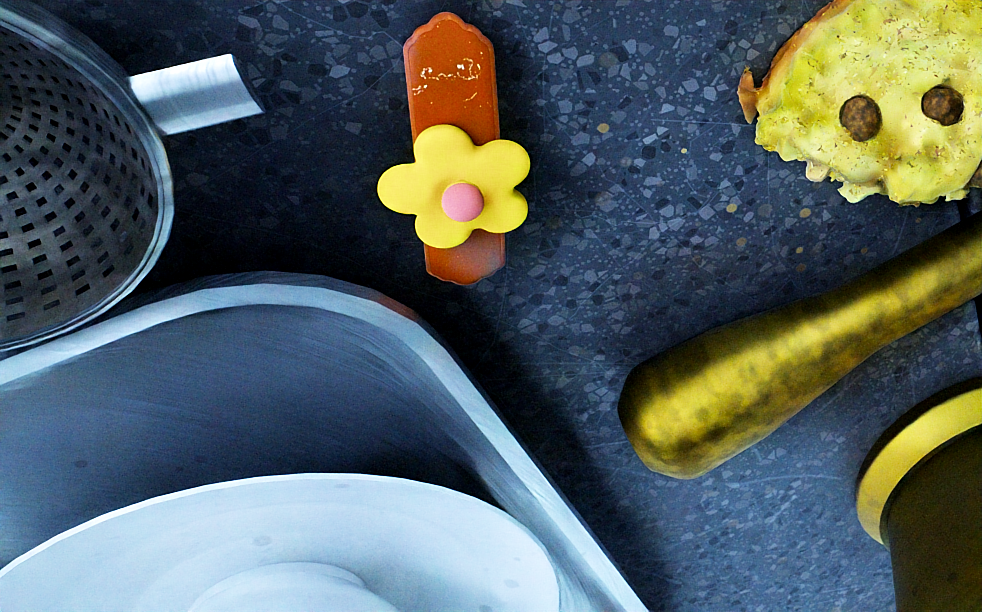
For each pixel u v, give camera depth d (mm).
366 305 234
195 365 251
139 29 205
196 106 188
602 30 240
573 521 300
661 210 275
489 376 287
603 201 267
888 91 249
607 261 279
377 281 257
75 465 255
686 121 262
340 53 221
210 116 190
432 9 223
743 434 289
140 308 215
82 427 250
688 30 248
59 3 197
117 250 204
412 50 219
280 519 274
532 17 232
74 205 207
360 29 220
